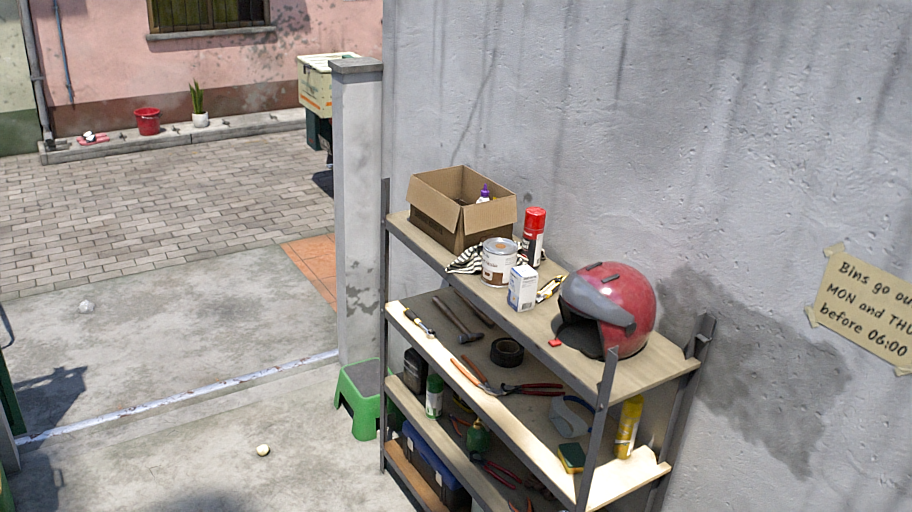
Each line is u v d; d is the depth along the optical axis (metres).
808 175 1.498
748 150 1.617
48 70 6.178
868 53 1.328
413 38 2.822
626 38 1.865
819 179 1.478
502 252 2.101
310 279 4.618
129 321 4.068
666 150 1.831
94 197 5.580
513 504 2.343
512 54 2.300
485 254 2.124
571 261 2.264
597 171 2.073
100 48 6.341
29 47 5.936
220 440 3.254
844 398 1.526
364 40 7.729
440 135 2.800
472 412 2.742
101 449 3.143
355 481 3.083
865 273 1.428
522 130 2.341
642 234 1.970
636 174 1.942
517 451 2.091
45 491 2.894
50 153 6.108
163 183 5.899
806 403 1.615
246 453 3.191
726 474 1.874
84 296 4.275
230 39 6.952
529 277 1.986
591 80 2.014
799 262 1.561
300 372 3.747
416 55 2.830
